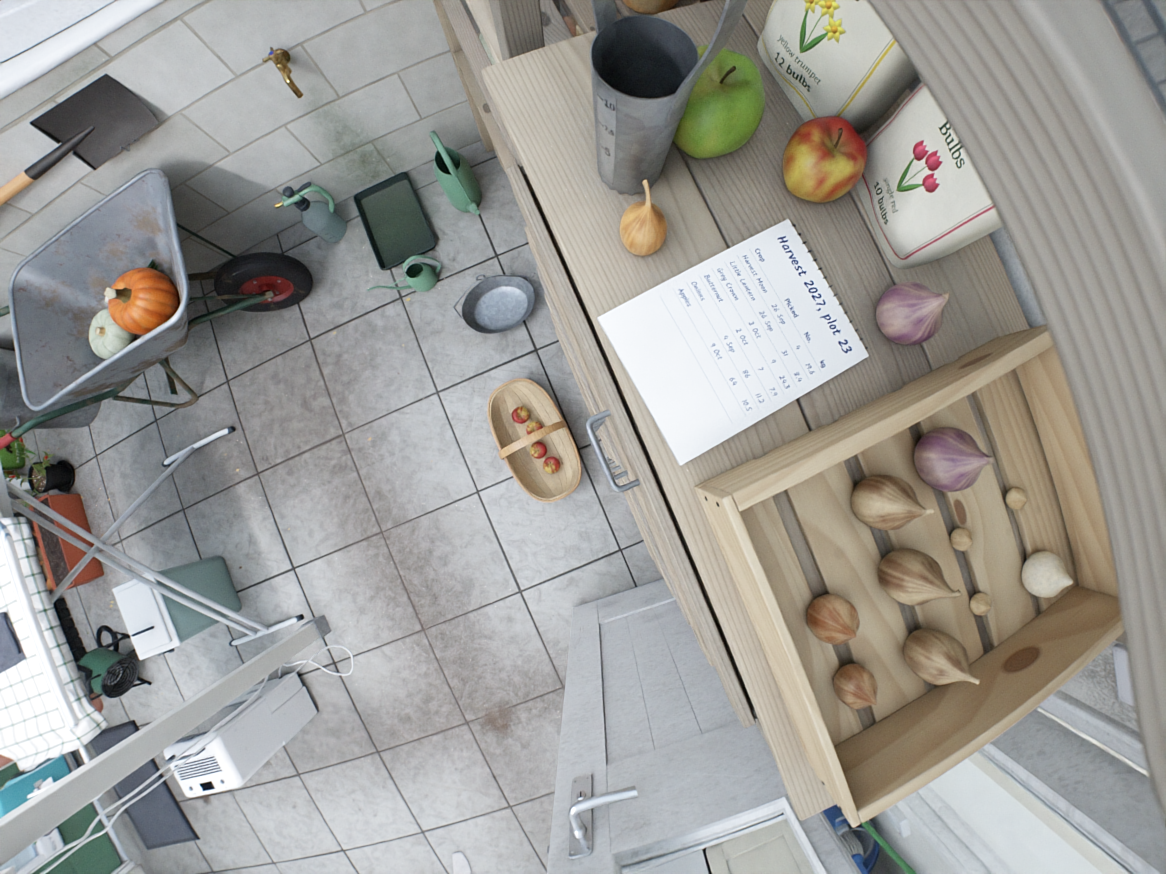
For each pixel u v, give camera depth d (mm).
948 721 283
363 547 1584
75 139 829
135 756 732
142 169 1053
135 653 1561
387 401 1609
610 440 701
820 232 345
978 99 77
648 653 1087
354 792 1544
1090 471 285
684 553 425
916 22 80
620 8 499
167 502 1590
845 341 334
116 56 737
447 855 1535
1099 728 363
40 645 708
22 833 513
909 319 304
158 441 1599
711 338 334
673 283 335
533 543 1591
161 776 1529
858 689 297
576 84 350
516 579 1587
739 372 333
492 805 1548
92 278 1186
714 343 333
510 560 1588
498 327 1612
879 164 310
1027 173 75
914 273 345
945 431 303
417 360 1616
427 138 1522
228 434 1601
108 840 1491
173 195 1204
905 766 268
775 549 327
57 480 1503
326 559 1584
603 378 431
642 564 1588
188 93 929
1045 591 302
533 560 1589
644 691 926
